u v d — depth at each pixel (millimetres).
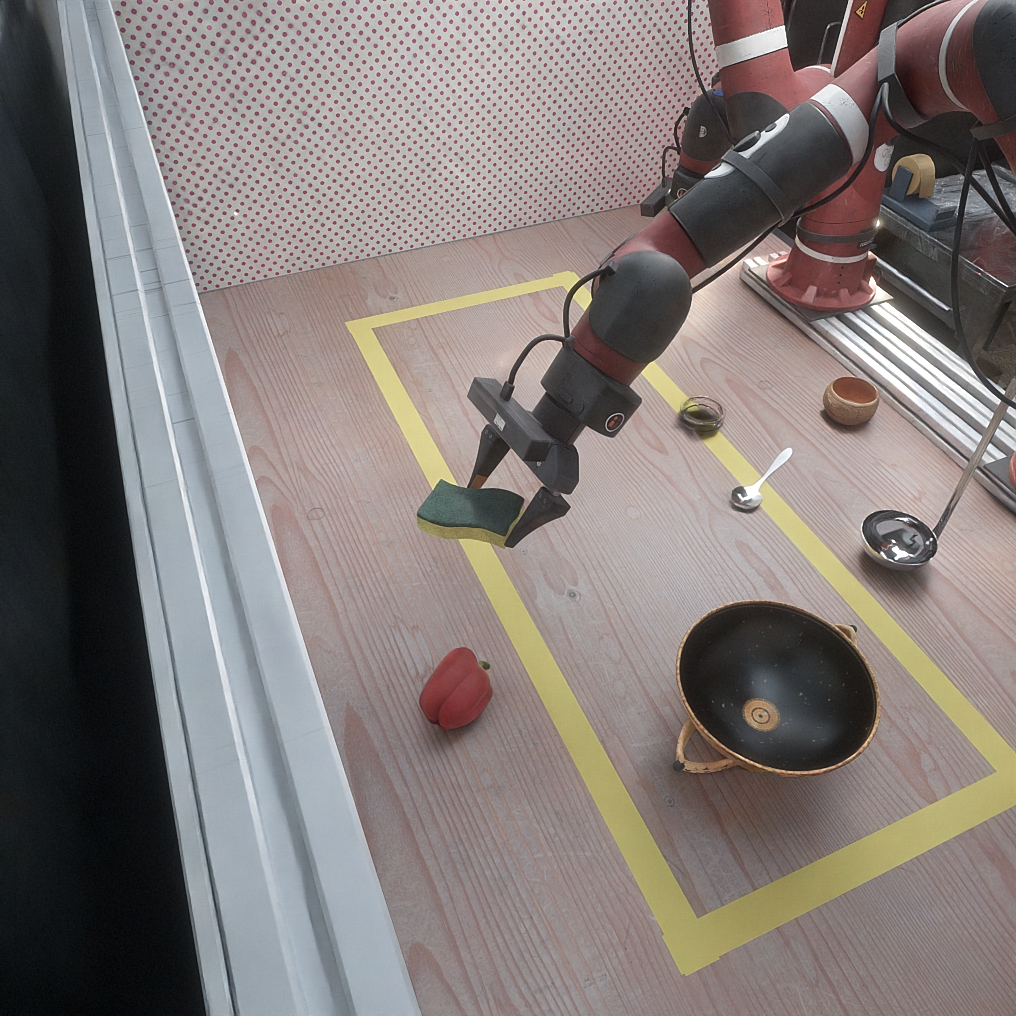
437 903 837
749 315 1594
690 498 1245
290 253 1648
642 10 1597
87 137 525
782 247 1781
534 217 1820
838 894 845
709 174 911
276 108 1452
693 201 907
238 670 260
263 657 253
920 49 797
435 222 1731
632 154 1811
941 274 1996
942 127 2042
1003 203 802
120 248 426
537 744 962
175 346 381
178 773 226
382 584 1125
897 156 2049
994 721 986
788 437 1345
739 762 821
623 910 834
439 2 1440
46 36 1146
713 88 1434
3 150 584
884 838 886
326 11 1379
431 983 786
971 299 1937
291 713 239
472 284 1662
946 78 763
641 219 1862
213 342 1516
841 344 1469
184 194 1488
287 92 1441
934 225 1925
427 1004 773
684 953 806
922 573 1147
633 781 931
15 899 246
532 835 887
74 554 449
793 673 948
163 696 243
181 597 268
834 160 870
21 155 655
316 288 1647
